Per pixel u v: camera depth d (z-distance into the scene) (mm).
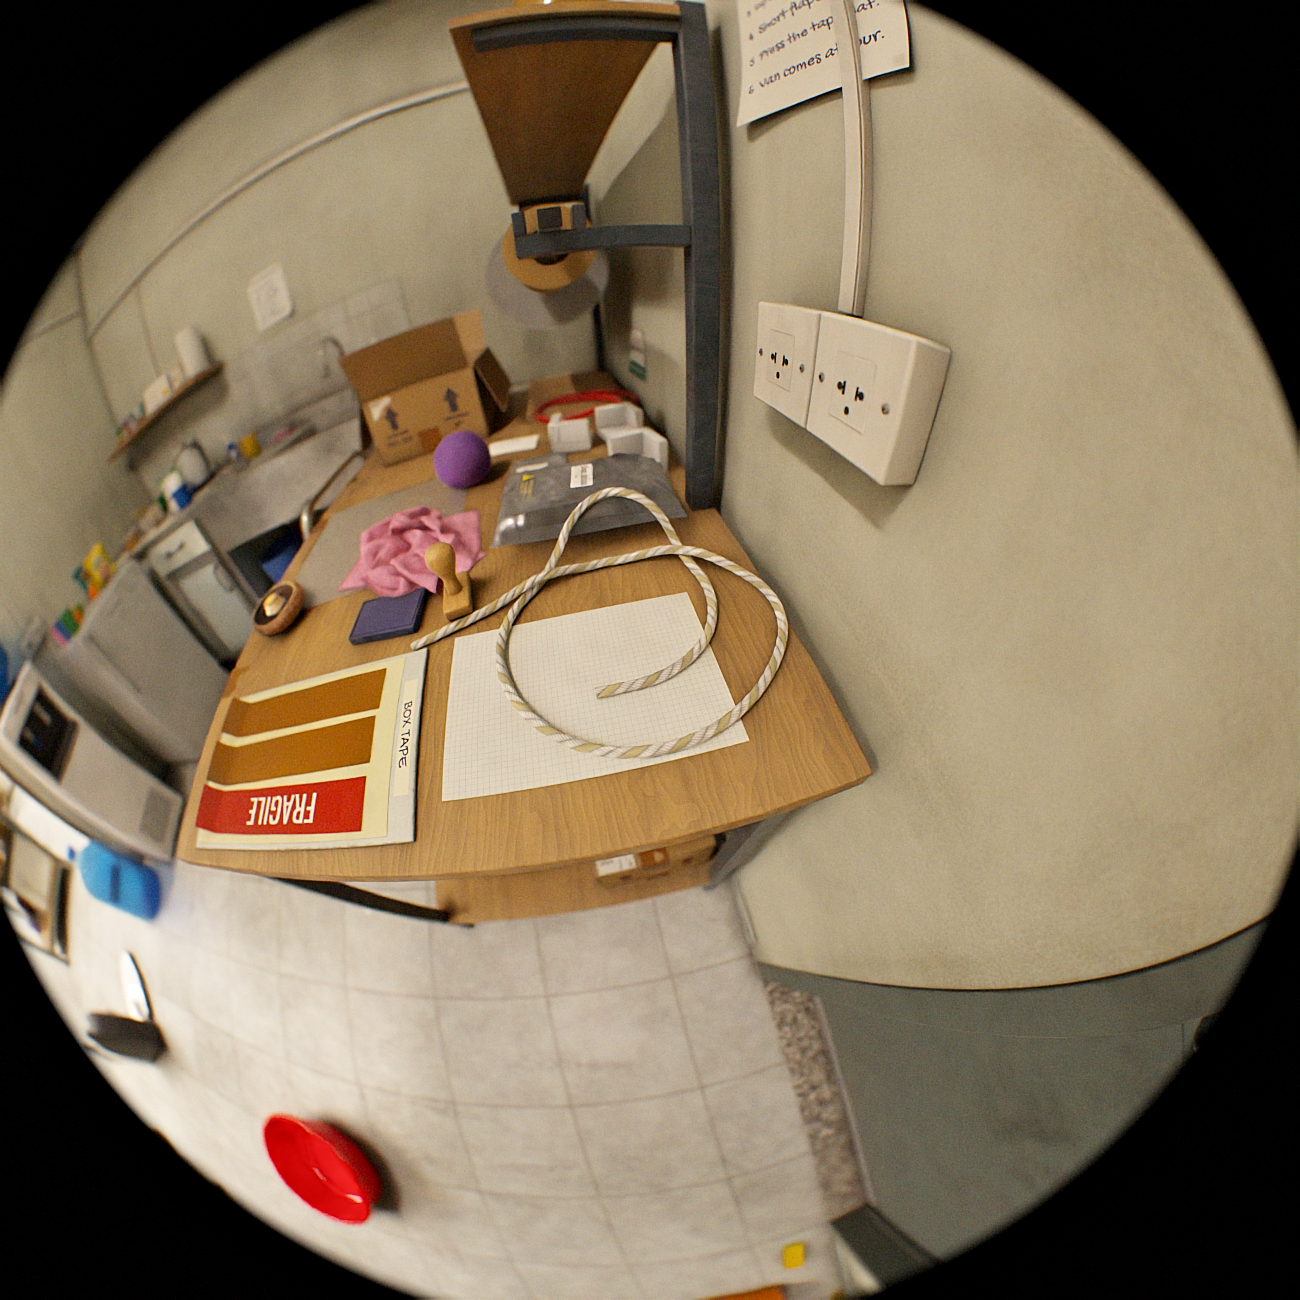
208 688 1146
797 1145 369
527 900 728
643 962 743
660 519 413
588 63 118
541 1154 386
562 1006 671
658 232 246
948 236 89
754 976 699
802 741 283
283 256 643
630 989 700
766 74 81
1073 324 59
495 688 330
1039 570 120
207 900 675
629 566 428
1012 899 132
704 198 222
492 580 428
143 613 783
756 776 268
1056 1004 72
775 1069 532
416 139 502
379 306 981
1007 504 130
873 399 167
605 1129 449
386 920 780
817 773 265
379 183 598
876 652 261
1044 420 95
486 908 712
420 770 280
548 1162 369
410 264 906
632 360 806
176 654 967
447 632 370
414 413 676
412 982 676
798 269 207
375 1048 525
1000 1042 152
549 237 234
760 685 308
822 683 316
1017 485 121
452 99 401
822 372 199
